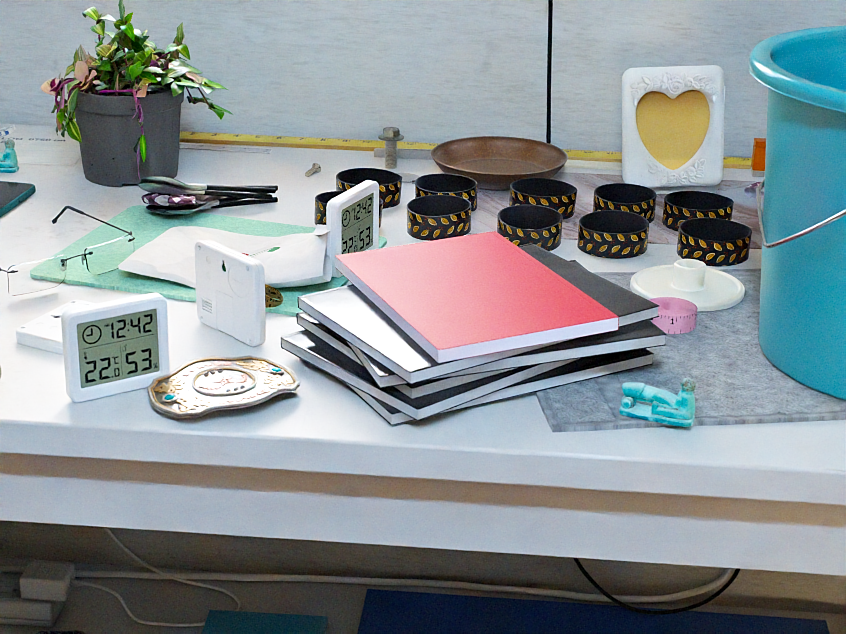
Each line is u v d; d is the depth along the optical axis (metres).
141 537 2.052
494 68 1.769
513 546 1.138
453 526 1.136
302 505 1.140
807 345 1.164
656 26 1.735
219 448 1.100
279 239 1.429
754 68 1.142
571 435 1.106
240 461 1.103
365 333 1.149
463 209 1.519
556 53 1.756
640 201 1.572
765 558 1.124
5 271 1.305
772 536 1.116
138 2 1.775
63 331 1.114
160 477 1.141
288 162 1.706
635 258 1.448
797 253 1.149
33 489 1.155
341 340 1.183
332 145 1.754
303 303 1.213
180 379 1.147
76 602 1.947
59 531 2.059
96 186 1.610
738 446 1.096
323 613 1.936
